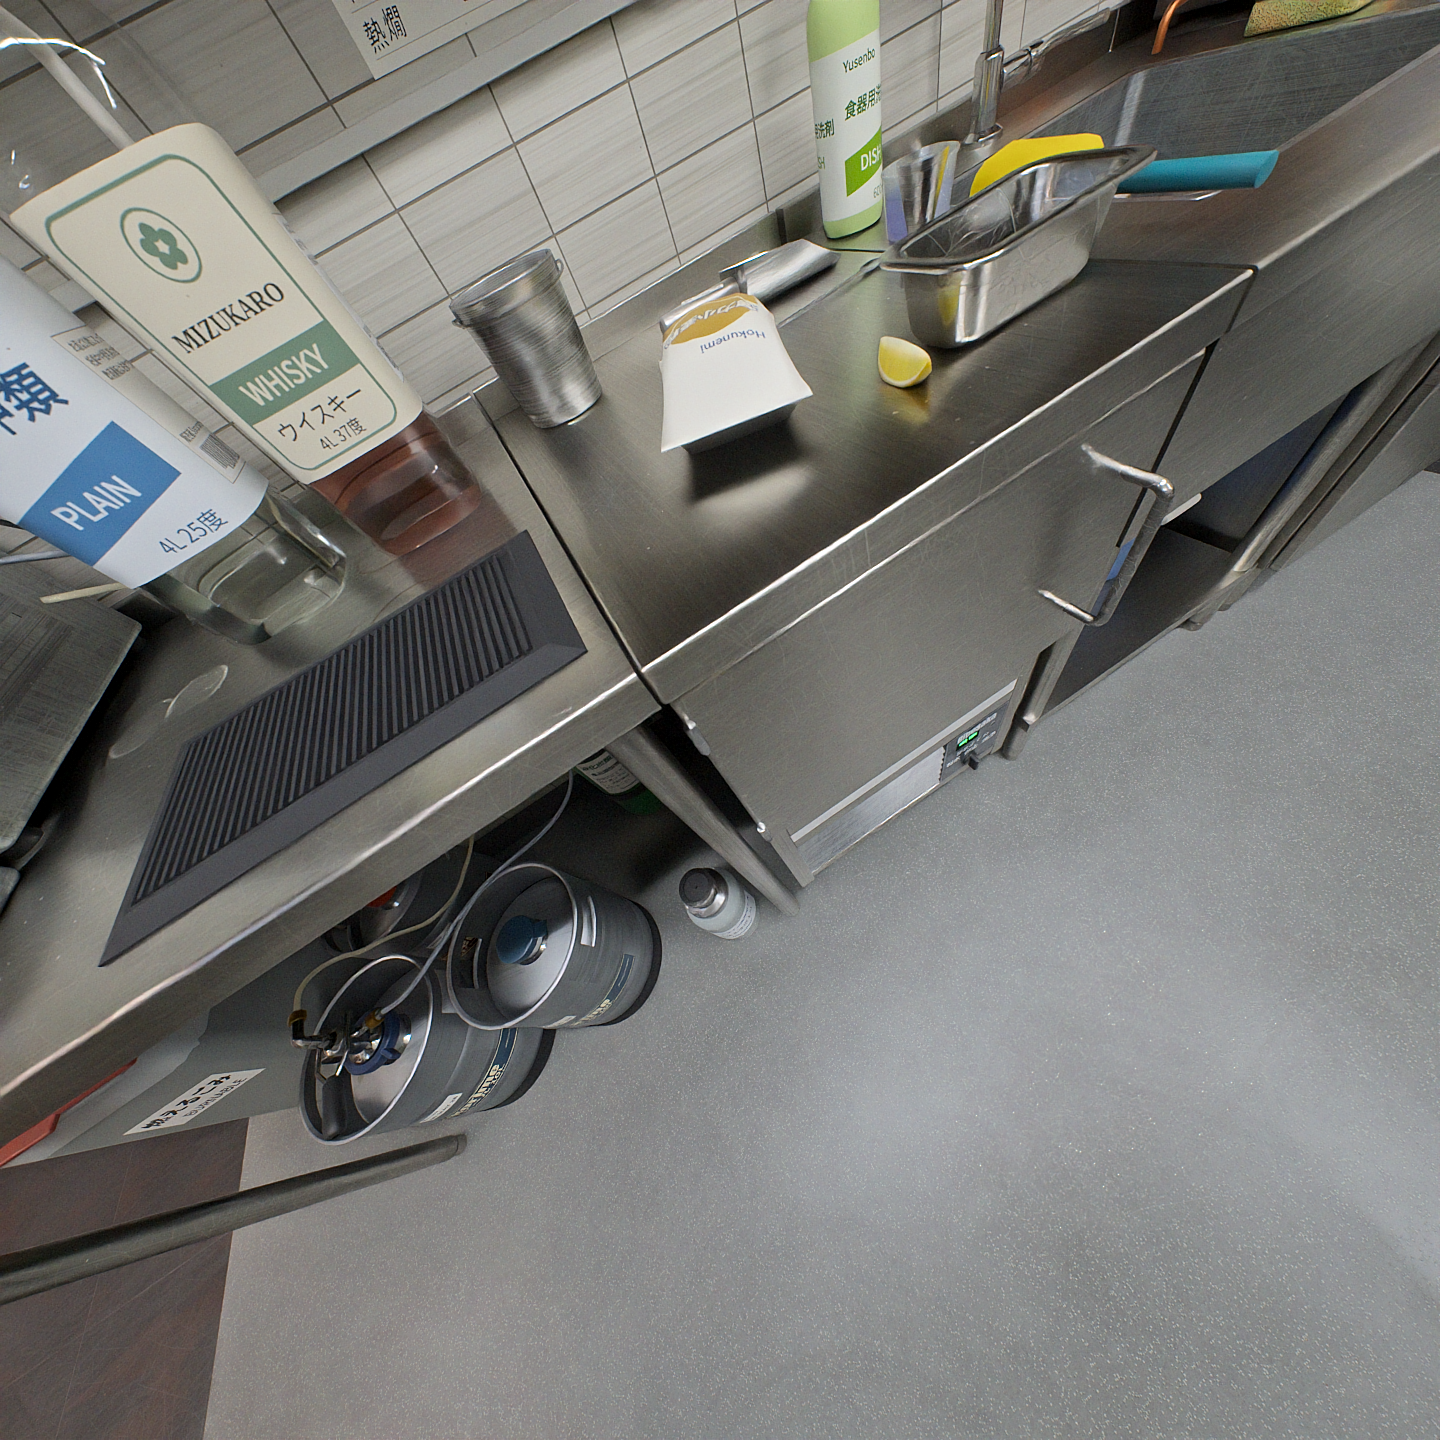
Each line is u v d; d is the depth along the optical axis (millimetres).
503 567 397
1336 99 509
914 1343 625
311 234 481
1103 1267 611
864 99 512
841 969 884
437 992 760
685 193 596
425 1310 800
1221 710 924
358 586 479
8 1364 958
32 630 468
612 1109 875
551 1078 936
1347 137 362
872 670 417
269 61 412
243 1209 602
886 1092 770
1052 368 318
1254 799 831
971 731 774
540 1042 935
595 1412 678
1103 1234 626
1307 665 921
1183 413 388
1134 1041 714
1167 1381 554
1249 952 728
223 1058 774
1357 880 735
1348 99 503
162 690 489
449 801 274
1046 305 364
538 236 559
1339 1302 548
